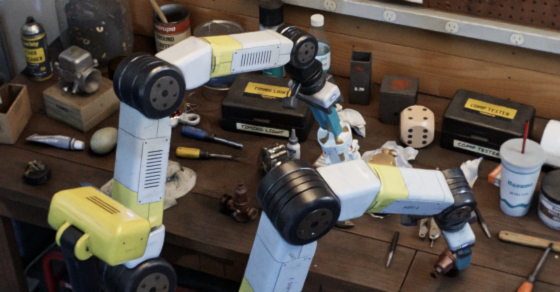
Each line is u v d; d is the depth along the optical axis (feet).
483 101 8.153
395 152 7.452
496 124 7.909
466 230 6.141
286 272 5.261
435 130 8.410
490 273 7.097
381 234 7.437
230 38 6.361
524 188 7.351
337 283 7.137
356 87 8.612
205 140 8.377
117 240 4.945
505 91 8.487
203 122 8.576
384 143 8.285
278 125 8.272
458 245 6.124
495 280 7.042
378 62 8.812
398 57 8.701
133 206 6.129
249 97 8.367
